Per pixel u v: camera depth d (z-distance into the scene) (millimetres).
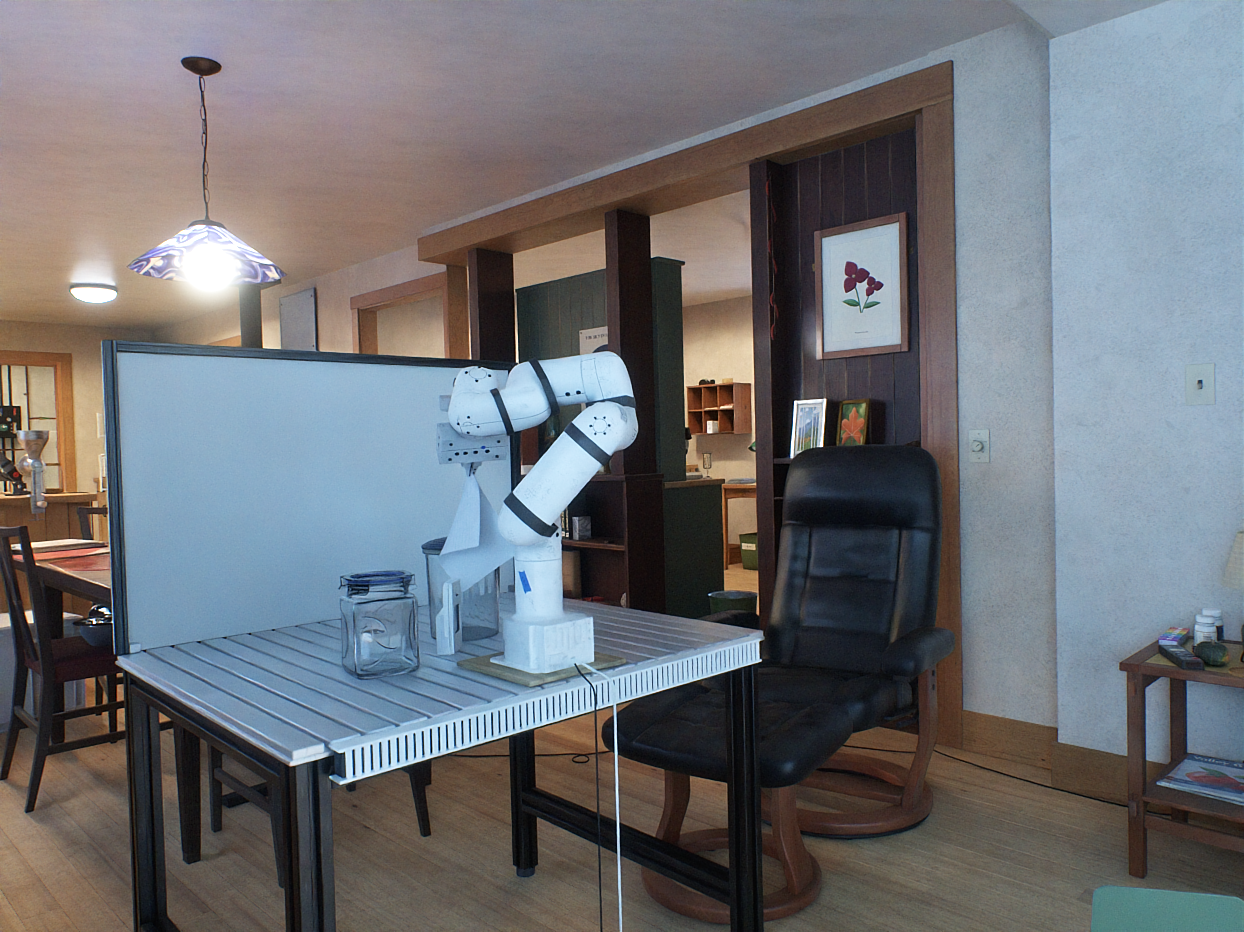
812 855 2280
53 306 7825
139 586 1722
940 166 3109
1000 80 2970
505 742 3345
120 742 3465
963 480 3111
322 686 1420
